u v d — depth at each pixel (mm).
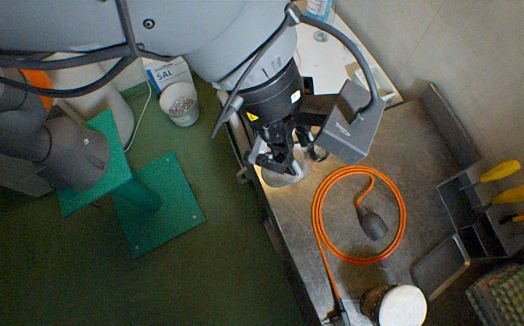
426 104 698
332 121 219
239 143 985
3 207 1471
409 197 614
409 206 605
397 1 648
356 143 215
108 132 877
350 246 574
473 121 564
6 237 1393
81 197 788
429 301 504
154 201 1399
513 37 398
